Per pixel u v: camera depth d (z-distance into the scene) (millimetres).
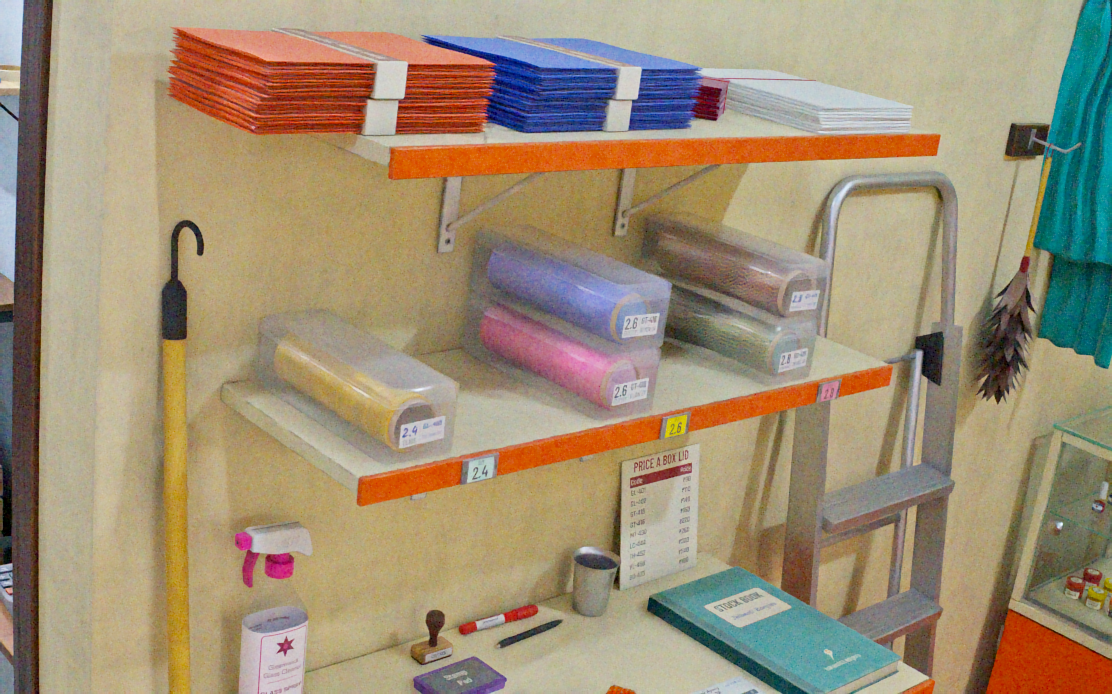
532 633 2002
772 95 1805
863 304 2439
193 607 1690
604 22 1836
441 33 1669
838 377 1938
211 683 1745
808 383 1896
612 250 1980
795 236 2250
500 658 1940
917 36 2304
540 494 2040
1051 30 2583
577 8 1798
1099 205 2676
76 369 1546
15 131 3496
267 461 1697
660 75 1594
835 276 2357
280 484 1721
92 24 1429
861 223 2360
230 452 1657
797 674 1953
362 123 1356
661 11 1898
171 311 1517
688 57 1960
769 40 2062
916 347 2584
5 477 3807
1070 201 2722
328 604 1834
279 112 1308
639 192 1980
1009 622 3125
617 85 1538
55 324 1576
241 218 1568
